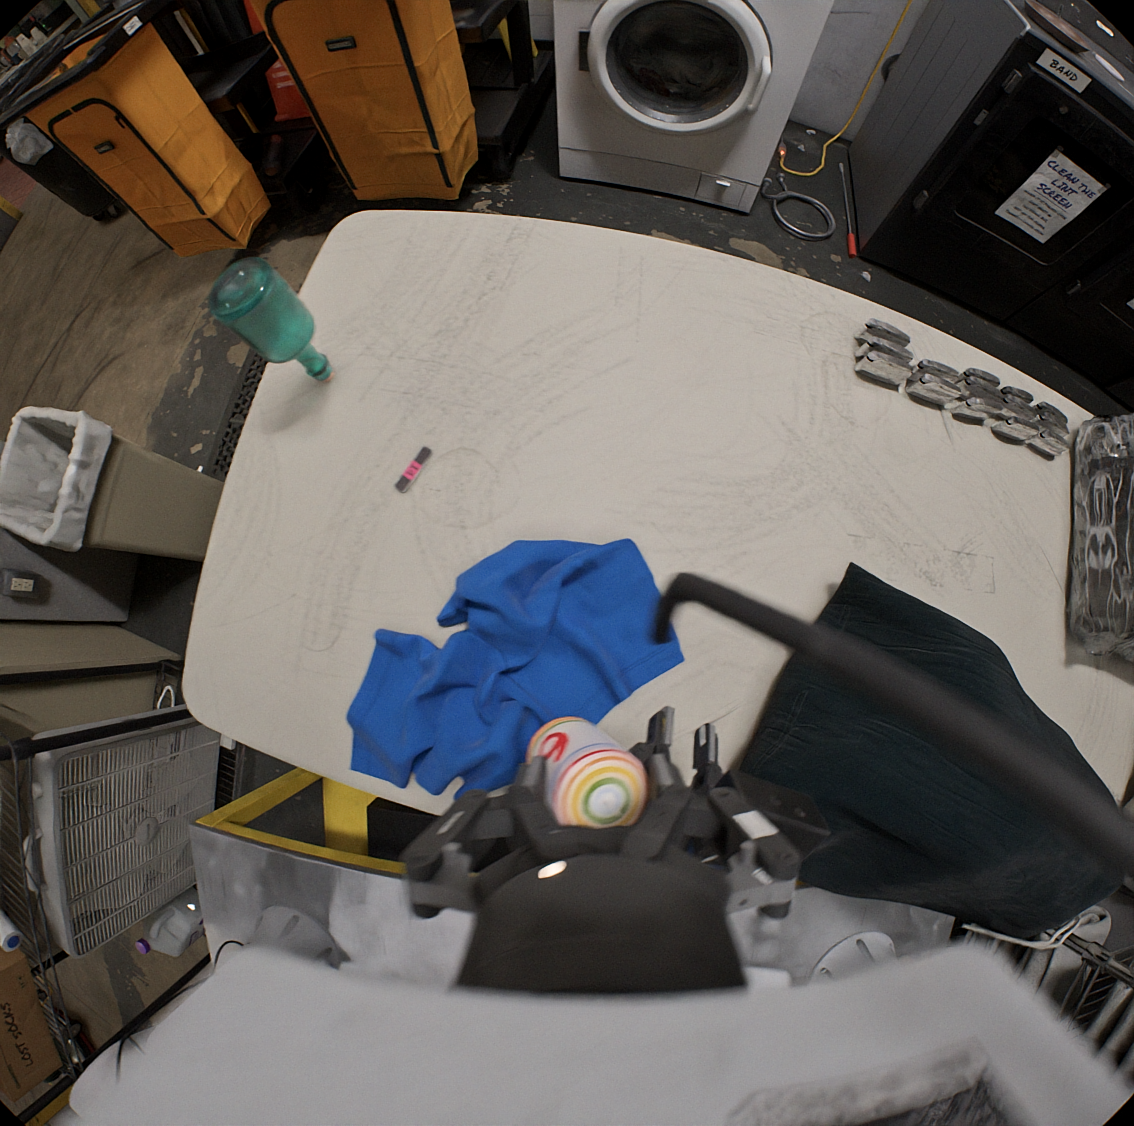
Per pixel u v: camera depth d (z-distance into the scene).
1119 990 0.262
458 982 0.078
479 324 0.516
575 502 0.491
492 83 1.271
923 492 0.481
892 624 0.378
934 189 0.884
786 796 0.231
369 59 0.688
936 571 0.471
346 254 0.536
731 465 0.490
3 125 0.408
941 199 0.889
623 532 0.486
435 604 0.484
